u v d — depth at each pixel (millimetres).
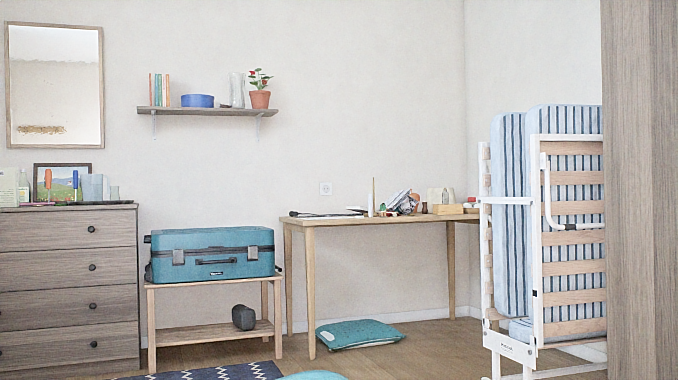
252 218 3638
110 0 3381
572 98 3086
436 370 2897
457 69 4101
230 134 3597
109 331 2946
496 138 2380
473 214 3415
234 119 3605
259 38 3657
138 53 3429
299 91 3737
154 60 3457
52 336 2863
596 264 2217
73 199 3267
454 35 4094
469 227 4108
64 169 3289
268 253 3115
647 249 1927
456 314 4080
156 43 3461
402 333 3651
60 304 2875
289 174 3714
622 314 2035
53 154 3283
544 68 3298
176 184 3494
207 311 3549
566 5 3115
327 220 3130
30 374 2859
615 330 2067
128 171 3409
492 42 3787
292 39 3724
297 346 3399
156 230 3264
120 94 3397
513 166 2394
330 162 3801
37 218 2844
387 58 3932
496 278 2400
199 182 3537
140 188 3430
